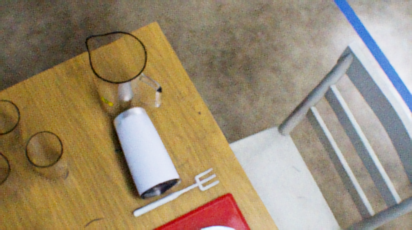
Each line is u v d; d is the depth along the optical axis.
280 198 1.486
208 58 2.119
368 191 1.992
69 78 1.226
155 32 1.290
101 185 1.147
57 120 1.188
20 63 2.032
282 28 2.203
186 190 1.155
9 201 1.113
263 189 1.490
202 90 2.069
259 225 1.151
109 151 1.175
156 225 1.129
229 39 2.159
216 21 2.182
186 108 1.229
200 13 2.188
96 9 2.147
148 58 1.264
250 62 2.132
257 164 1.514
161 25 2.150
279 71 2.131
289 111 2.075
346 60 1.191
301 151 2.022
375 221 1.280
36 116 1.186
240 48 2.149
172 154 1.188
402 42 2.243
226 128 2.024
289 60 2.153
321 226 1.469
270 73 2.124
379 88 1.137
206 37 2.151
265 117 2.056
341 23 2.243
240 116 2.047
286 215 1.471
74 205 1.126
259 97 2.083
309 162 2.010
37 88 1.210
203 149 1.199
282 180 1.505
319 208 1.487
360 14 2.270
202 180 1.174
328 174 2.000
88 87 1.223
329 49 2.191
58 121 1.187
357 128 1.247
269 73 2.123
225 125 2.028
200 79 2.084
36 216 1.109
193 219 1.136
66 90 1.215
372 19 2.268
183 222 1.131
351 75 1.211
